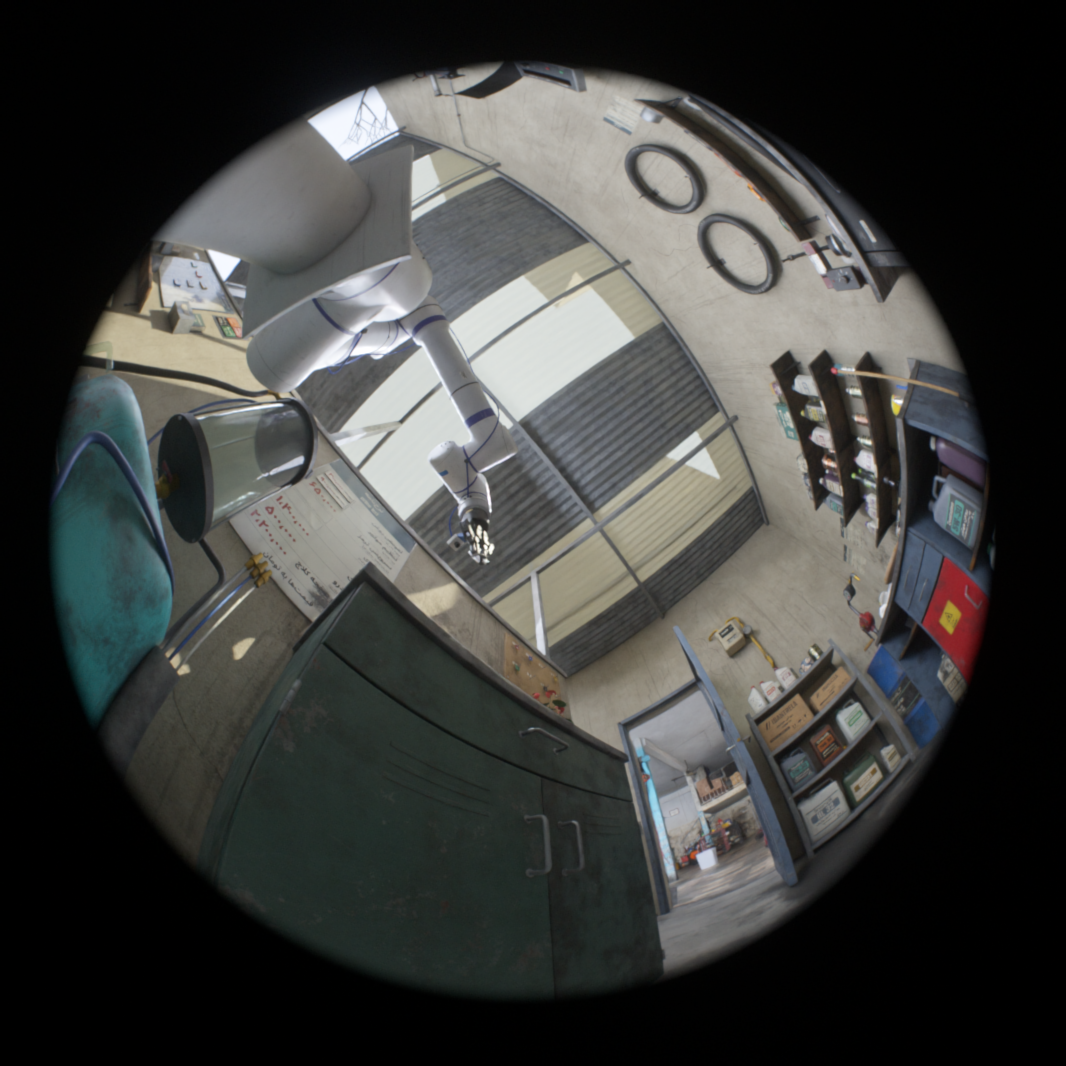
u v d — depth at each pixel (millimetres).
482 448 899
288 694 221
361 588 437
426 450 2441
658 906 606
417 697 386
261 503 662
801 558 2131
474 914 126
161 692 107
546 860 243
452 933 84
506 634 1451
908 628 505
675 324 1999
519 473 2545
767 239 530
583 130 461
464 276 1908
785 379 1128
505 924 123
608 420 2419
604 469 2564
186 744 157
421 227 1629
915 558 367
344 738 245
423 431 2375
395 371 2184
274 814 106
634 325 2117
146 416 278
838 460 984
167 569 157
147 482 116
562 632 3139
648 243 1318
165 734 124
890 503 741
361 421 2296
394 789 240
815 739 854
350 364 2112
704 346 1890
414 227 1617
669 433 2477
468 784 325
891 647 577
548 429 2427
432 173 1287
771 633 1944
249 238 72
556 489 2614
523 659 1416
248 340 845
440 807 261
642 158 530
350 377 2146
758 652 1930
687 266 1246
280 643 513
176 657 242
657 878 864
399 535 1244
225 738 247
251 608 488
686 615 2887
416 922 83
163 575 147
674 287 1573
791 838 476
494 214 1634
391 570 1059
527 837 299
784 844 322
